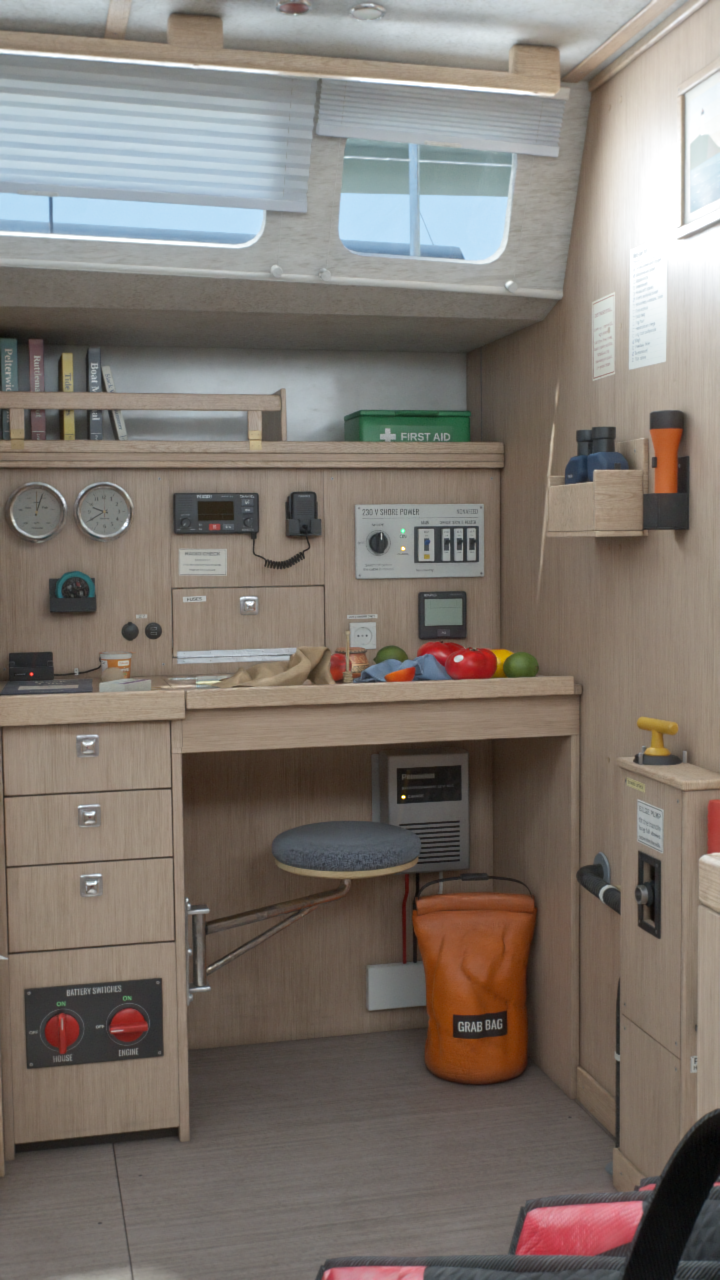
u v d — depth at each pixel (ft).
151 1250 7.303
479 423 10.863
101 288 8.547
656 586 7.898
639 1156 7.657
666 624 7.788
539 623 9.716
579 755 9.055
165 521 9.867
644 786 7.457
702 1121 1.221
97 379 9.736
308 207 8.477
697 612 7.424
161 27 7.565
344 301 8.978
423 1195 7.885
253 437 9.873
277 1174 8.168
